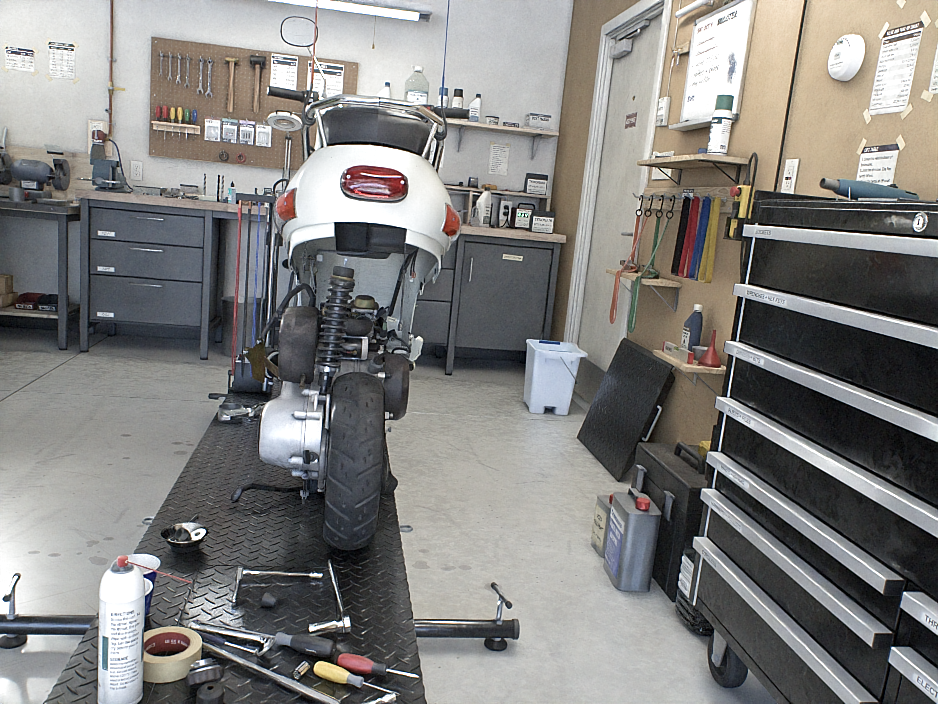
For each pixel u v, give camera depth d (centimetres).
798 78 241.1
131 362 430.4
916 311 118.5
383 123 182.6
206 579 167.8
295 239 189.0
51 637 173.7
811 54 235.0
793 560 142.1
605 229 426.5
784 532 148.7
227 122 481.5
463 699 166.4
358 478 167.7
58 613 183.3
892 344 123.2
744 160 267.3
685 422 302.2
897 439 120.7
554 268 473.4
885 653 120.1
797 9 244.2
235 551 181.6
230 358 464.0
